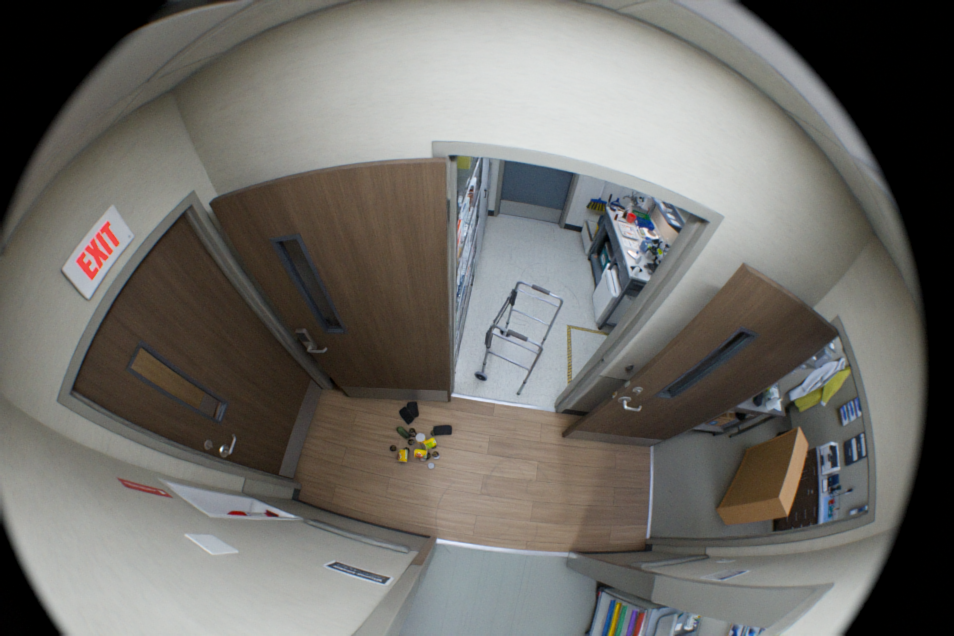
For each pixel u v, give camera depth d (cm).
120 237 48.9
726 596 47.4
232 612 26.9
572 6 23.2
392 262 117.3
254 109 57.9
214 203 78.4
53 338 28.4
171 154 56.5
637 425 195.1
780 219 50.6
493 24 34.7
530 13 29.1
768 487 147.1
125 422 69.4
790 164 29.7
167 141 50.4
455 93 58.0
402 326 160.8
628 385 145.8
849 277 36.9
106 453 55.2
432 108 63.5
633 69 36.2
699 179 58.8
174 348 100.8
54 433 27.4
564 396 238.2
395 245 108.7
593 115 55.1
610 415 185.9
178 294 97.1
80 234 30.3
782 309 63.0
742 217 61.2
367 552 110.9
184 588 24.9
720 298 75.2
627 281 237.2
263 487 174.1
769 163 36.4
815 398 168.1
